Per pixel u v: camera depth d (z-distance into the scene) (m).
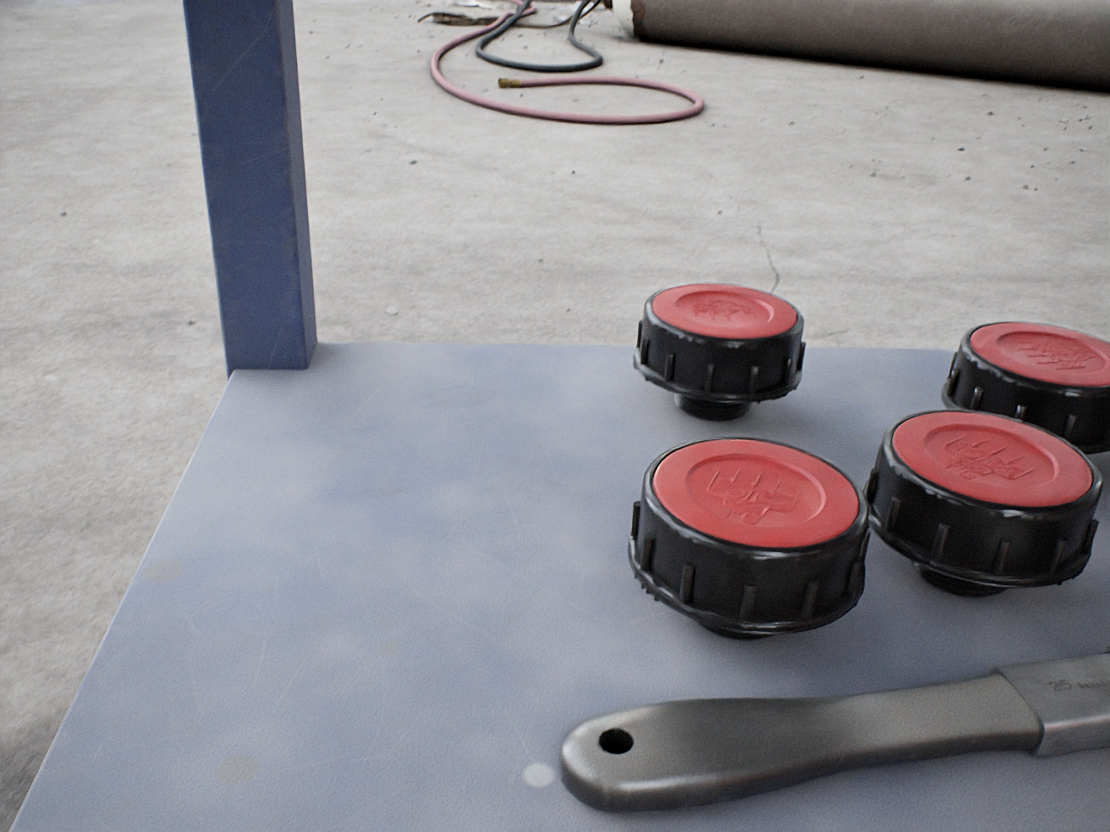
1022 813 0.258
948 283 1.240
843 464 0.409
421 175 1.577
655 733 0.257
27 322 1.032
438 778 0.260
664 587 0.296
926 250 1.349
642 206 1.476
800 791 0.261
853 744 0.260
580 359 0.487
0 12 2.941
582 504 0.375
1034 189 1.641
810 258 1.302
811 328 1.098
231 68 0.403
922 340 1.081
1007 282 1.251
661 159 1.724
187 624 0.308
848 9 2.576
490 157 1.691
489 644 0.306
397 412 0.433
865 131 1.982
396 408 0.436
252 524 0.356
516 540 0.354
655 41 2.894
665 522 0.289
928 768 0.270
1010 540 0.304
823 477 0.311
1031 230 1.447
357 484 0.381
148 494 0.765
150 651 0.297
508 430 0.423
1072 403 0.377
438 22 3.062
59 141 1.674
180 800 0.251
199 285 1.139
